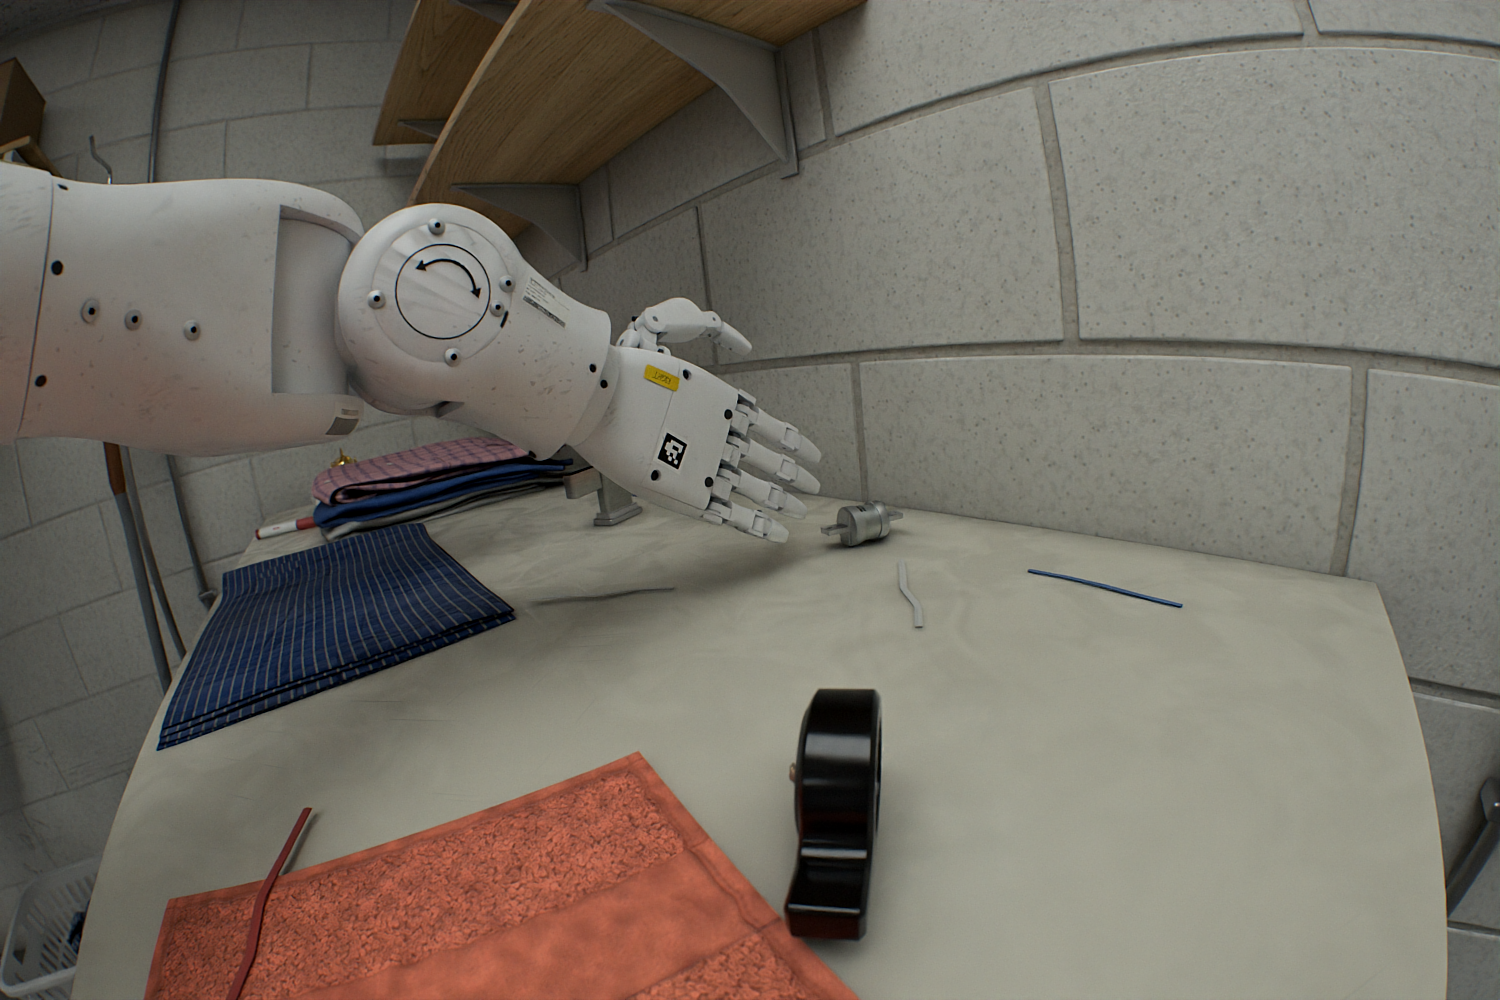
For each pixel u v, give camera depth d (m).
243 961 0.092
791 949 0.118
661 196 0.648
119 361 0.092
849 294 0.490
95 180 0.553
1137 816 0.140
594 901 0.136
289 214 0.145
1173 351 0.307
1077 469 0.379
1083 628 0.258
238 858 0.137
